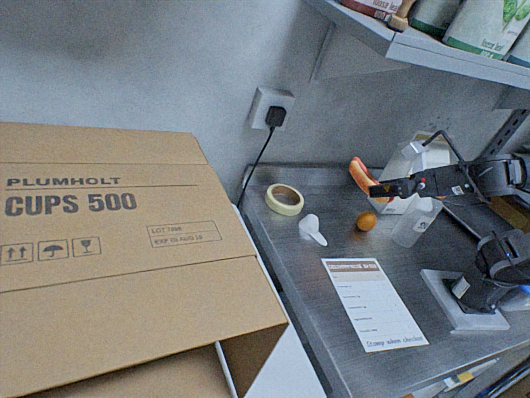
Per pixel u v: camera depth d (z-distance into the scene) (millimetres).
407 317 740
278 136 890
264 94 757
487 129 1236
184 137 617
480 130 1223
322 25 747
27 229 381
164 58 664
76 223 406
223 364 546
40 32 568
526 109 1187
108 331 326
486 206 1225
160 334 338
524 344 814
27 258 356
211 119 784
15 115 630
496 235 768
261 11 679
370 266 827
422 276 856
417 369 652
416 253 927
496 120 1222
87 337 317
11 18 543
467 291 789
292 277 726
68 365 296
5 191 410
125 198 459
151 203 467
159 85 692
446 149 965
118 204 448
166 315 355
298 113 868
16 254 355
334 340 642
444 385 1264
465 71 600
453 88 1033
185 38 656
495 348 755
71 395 454
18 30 556
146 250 407
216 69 716
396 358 656
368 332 678
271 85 789
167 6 613
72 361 299
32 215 396
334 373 606
